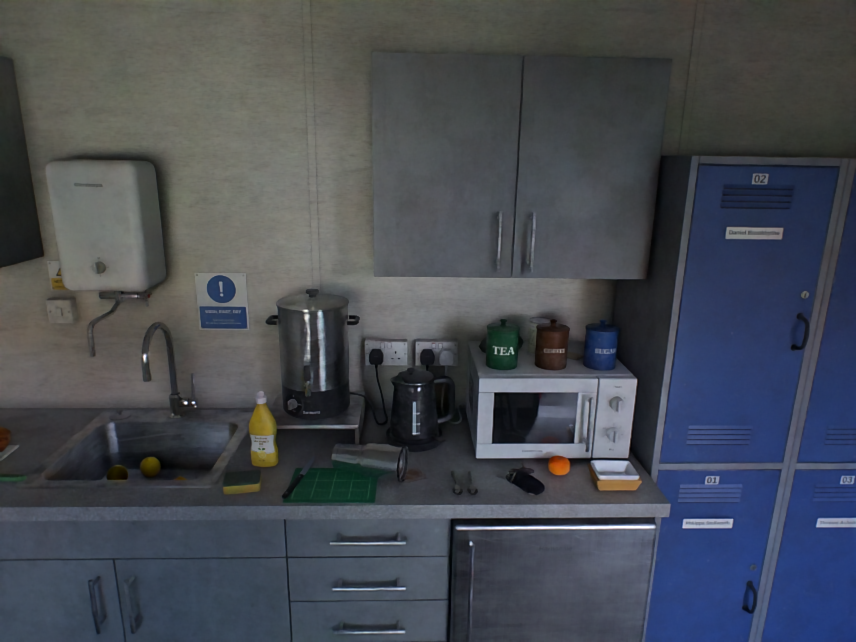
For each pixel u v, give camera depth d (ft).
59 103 6.034
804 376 5.511
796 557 6.046
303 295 6.202
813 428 5.659
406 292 6.684
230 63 5.989
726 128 6.327
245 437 6.265
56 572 5.305
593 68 5.192
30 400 6.873
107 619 5.456
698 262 5.186
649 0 5.967
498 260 5.473
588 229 5.569
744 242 5.152
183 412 6.729
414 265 5.604
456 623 5.444
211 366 6.838
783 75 6.203
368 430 6.471
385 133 5.277
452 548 5.372
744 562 6.041
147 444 6.619
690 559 6.009
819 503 5.884
